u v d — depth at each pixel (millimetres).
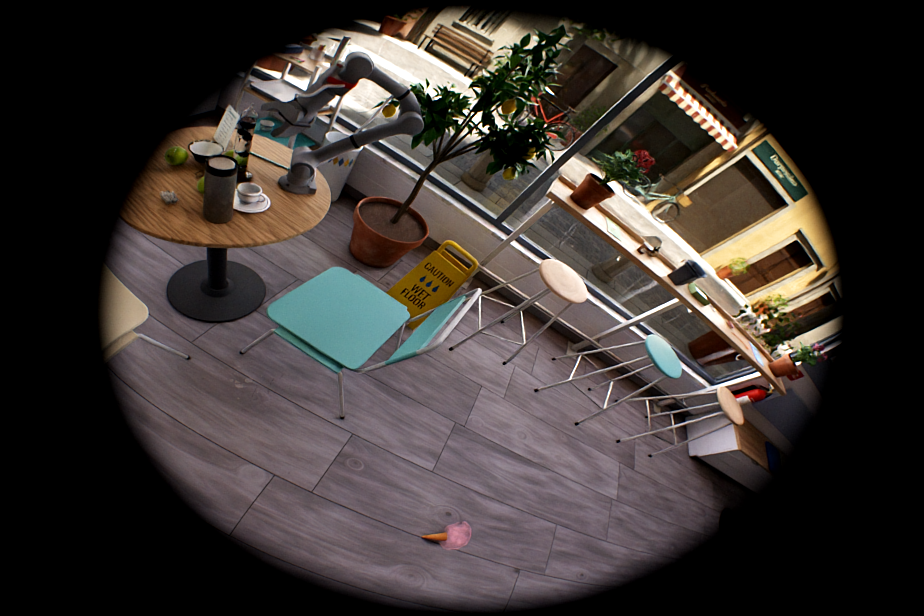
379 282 1874
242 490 976
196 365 1130
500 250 2015
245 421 1118
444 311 1033
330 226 1927
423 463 1387
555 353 2364
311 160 873
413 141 1136
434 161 1442
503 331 2201
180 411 1011
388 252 1759
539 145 1180
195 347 1163
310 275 1652
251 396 1181
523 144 1226
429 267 1583
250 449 1071
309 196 973
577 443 1945
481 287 2363
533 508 1520
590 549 1523
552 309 2409
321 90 681
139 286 1148
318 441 1218
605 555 1541
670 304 1918
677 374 1607
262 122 1712
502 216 2032
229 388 1152
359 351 1057
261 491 1007
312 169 883
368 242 1698
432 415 1553
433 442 1472
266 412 1177
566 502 1639
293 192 941
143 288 1155
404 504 1237
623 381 2635
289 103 708
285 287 1534
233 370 1198
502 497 1476
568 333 2543
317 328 1025
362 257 1835
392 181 2019
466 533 1283
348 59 633
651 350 1599
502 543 1329
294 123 744
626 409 2428
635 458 2147
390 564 1062
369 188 2108
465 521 1315
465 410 1669
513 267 2233
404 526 1181
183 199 725
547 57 1085
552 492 1635
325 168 1793
